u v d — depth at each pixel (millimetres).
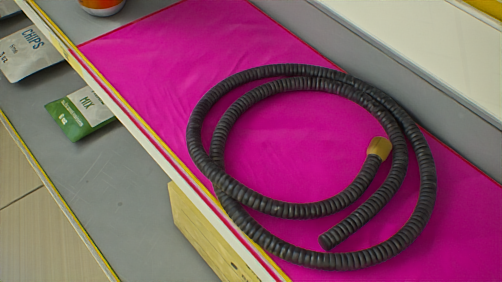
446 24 146
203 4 643
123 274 711
